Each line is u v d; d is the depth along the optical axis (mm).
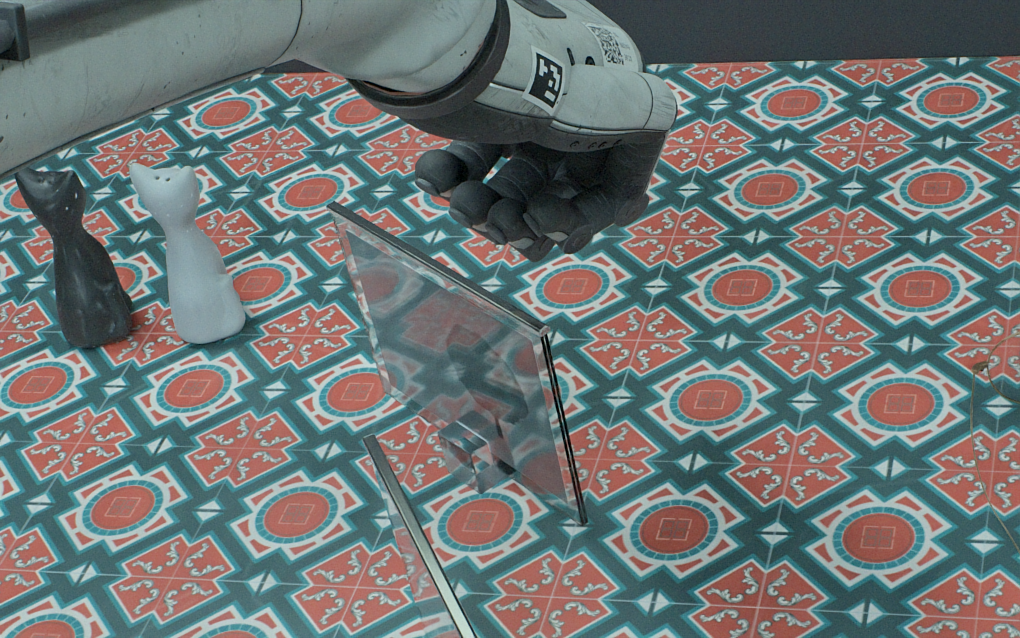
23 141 425
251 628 919
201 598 941
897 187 1129
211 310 1093
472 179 846
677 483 955
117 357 1113
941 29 1223
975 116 1177
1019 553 865
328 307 1120
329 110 1304
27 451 1055
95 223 1234
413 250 907
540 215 794
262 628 918
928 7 1215
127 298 1143
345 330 1100
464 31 607
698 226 1129
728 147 1191
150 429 1054
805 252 1092
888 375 996
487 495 969
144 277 1175
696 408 998
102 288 1105
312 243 1177
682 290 1081
